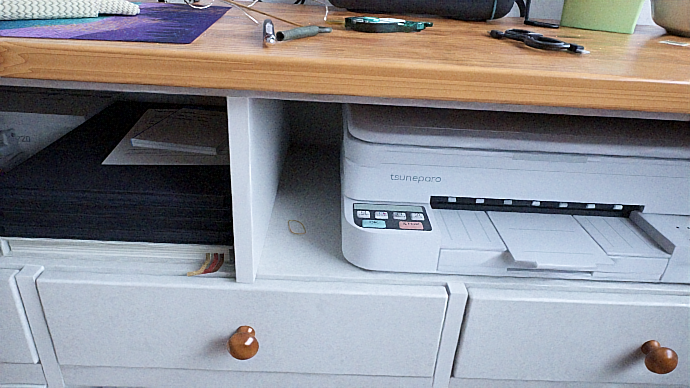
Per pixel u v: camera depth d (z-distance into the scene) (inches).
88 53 13.79
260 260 20.16
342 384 21.19
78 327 19.35
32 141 27.29
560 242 19.77
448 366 20.72
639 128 22.23
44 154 21.04
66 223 19.03
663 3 25.00
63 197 18.64
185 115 25.88
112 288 18.50
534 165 20.27
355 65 14.03
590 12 25.27
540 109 15.72
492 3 24.85
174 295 18.68
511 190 20.79
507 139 19.84
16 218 18.99
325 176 28.25
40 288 18.47
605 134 21.09
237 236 17.78
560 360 20.42
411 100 15.54
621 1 24.37
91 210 18.77
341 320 19.32
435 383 21.17
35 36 14.46
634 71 15.05
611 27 25.03
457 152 19.97
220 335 19.61
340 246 21.49
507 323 19.48
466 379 21.13
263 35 15.91
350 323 19.40
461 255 19.22
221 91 15.35
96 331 19.45
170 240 19.37
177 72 14.06
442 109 23.22
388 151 19.94
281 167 27.89
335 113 32.06
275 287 18.71
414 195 20.84
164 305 18.90
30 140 27.26
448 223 20.68
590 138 20.51
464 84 14.30
